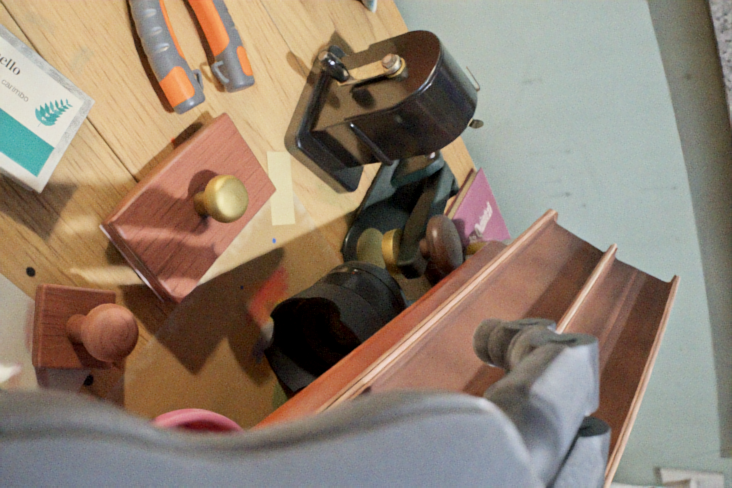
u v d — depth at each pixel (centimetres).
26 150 24.8
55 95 26.0
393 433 7.1
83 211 28.5
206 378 34.2
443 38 55.3
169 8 33.1
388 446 6.9
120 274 30.1
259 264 38.2
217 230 32.5
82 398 6.1
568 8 47.2
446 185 48.1
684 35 43.8
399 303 38.9
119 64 30.4
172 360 32.4
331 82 41.8
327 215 43.9
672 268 62.7
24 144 24.7
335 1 45.9
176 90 30.7
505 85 56.1
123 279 30.3
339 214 45.0
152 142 32.1
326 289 36.1
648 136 52.5
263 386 37.8
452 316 28.6
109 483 5.0
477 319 29.4
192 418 28.1
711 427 80.7
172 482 5.4
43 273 26.6
